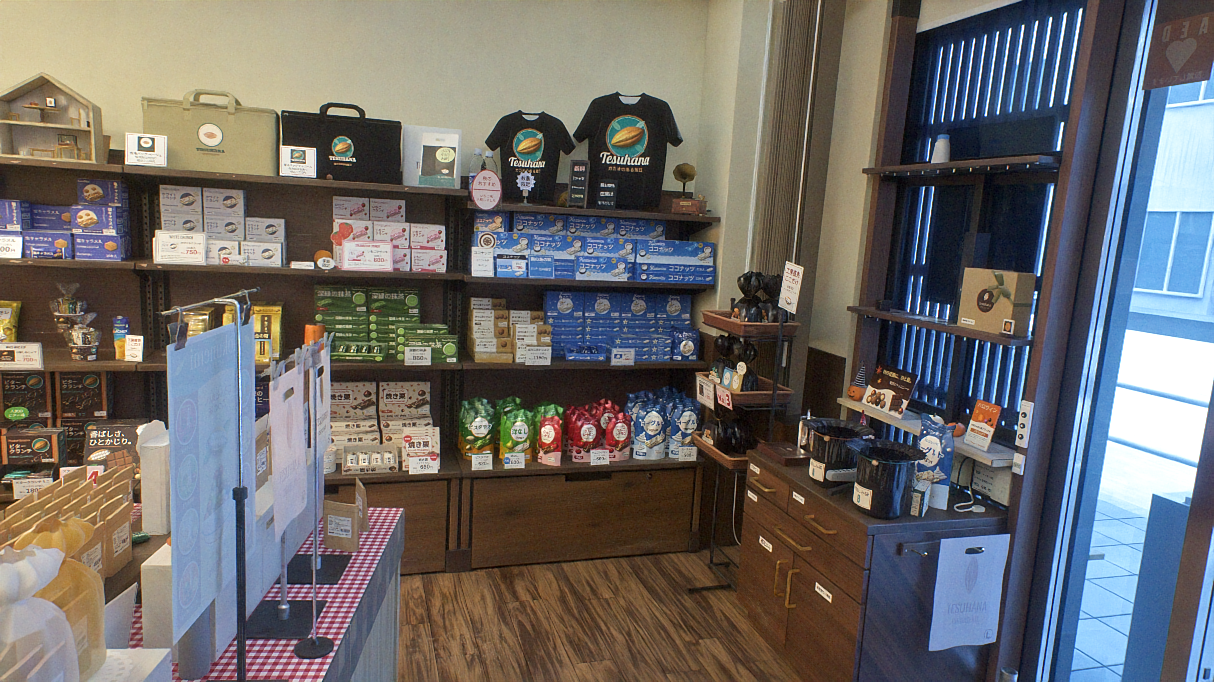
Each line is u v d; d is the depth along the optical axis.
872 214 3.084
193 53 3.123
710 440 3.278
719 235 3.577
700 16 3.710
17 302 3.073
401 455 3.386
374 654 1.965
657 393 3.892
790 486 2.721
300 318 3.389
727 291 3.591
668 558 3.640
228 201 3.115
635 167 3.538
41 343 3.123
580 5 3.536
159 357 3.081
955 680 2.506
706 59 3.724
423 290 3.523
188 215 3.079
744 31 3.401
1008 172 2.639
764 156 3.530
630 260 3.481
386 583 1.990
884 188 3.064
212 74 3.154
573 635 2.929
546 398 3.786
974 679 2.529
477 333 3.470
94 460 2.985
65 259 2.872
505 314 3.517
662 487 3.613
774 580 2.823
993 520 2.440
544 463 3.456
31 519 1.753
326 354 1.802
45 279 3.090
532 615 3.057
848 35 3.214
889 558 2.345
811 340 3.452
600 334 3.633
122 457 3.014
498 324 3.515
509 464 3.349
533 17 3.484
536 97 3.546
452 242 3.515
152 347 3.231
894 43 2.971
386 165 3.090
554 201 3.632
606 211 3.349
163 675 1.271
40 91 2.804
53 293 3.105
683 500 3.658
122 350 2.990
